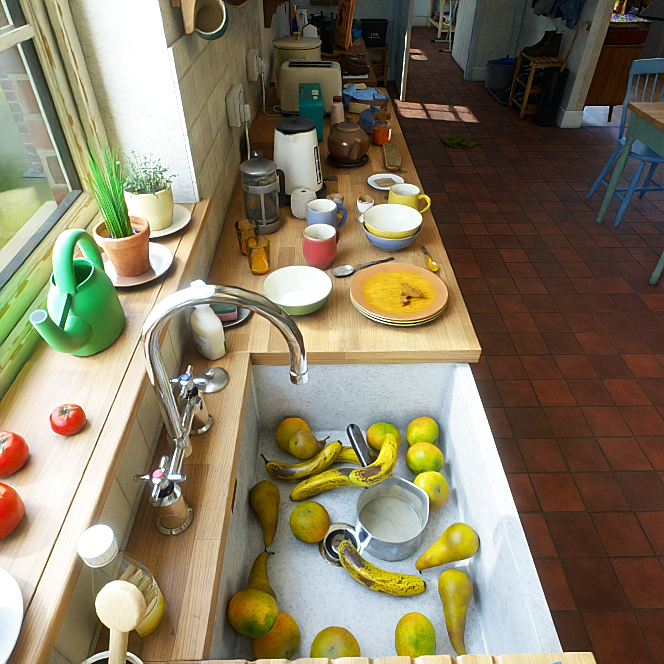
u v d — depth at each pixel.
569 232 3.243
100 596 0.480
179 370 0.982
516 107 5.269
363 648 0.851
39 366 0.742
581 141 4.509
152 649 0.614
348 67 2.709
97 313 0.734
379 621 0.883
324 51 2.898
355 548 0.983
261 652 0.793
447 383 1.105
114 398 0.696
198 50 1.160
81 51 0.945
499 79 5.679
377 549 0.946
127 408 0.681
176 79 0.987
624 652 1.414
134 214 1.007
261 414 1.157
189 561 0.696
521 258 3.001
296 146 1.424
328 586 0.929
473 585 0.929
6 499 0.530
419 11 8.680
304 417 1.167
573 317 2.570
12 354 0.732
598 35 4.303
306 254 1.227
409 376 1.089
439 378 1.095
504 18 5.672
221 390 0.942
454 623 0.848
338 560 0.965
